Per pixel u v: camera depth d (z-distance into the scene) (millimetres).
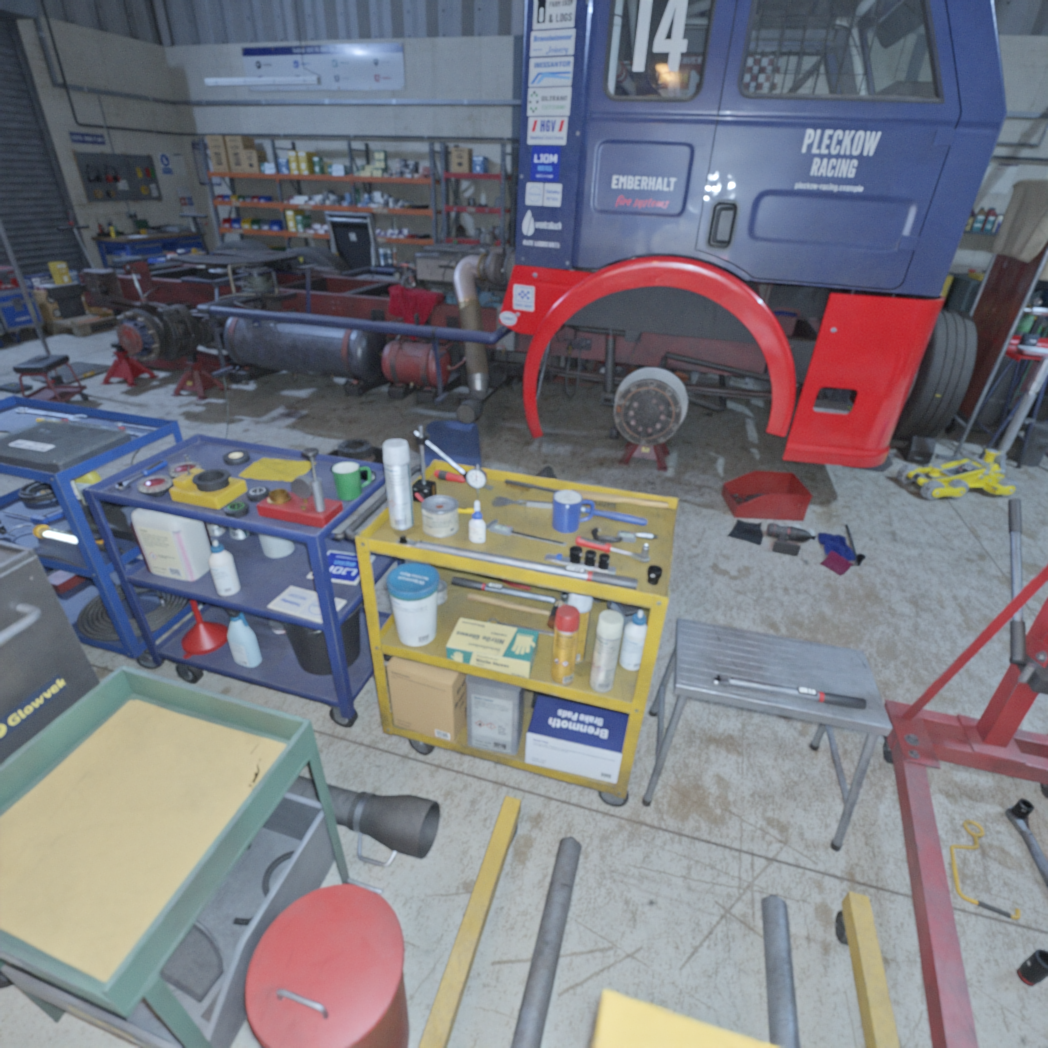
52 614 1191
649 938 1470
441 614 1799
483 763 1903
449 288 4190
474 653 1575
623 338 3810
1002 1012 1346
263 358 4070
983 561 3088
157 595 2377
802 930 1496
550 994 1302
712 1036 561
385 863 1568
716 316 3137
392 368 3795
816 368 2871
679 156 2655
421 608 1594
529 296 3178
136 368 5138
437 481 1804
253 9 7289
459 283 3862
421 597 1570
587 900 1545
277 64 7496
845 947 1463
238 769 1153
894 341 2748
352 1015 972
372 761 1892
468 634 1629
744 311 2824
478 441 4205
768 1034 1303
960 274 6464
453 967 1266
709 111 2534
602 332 3788
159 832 1035
